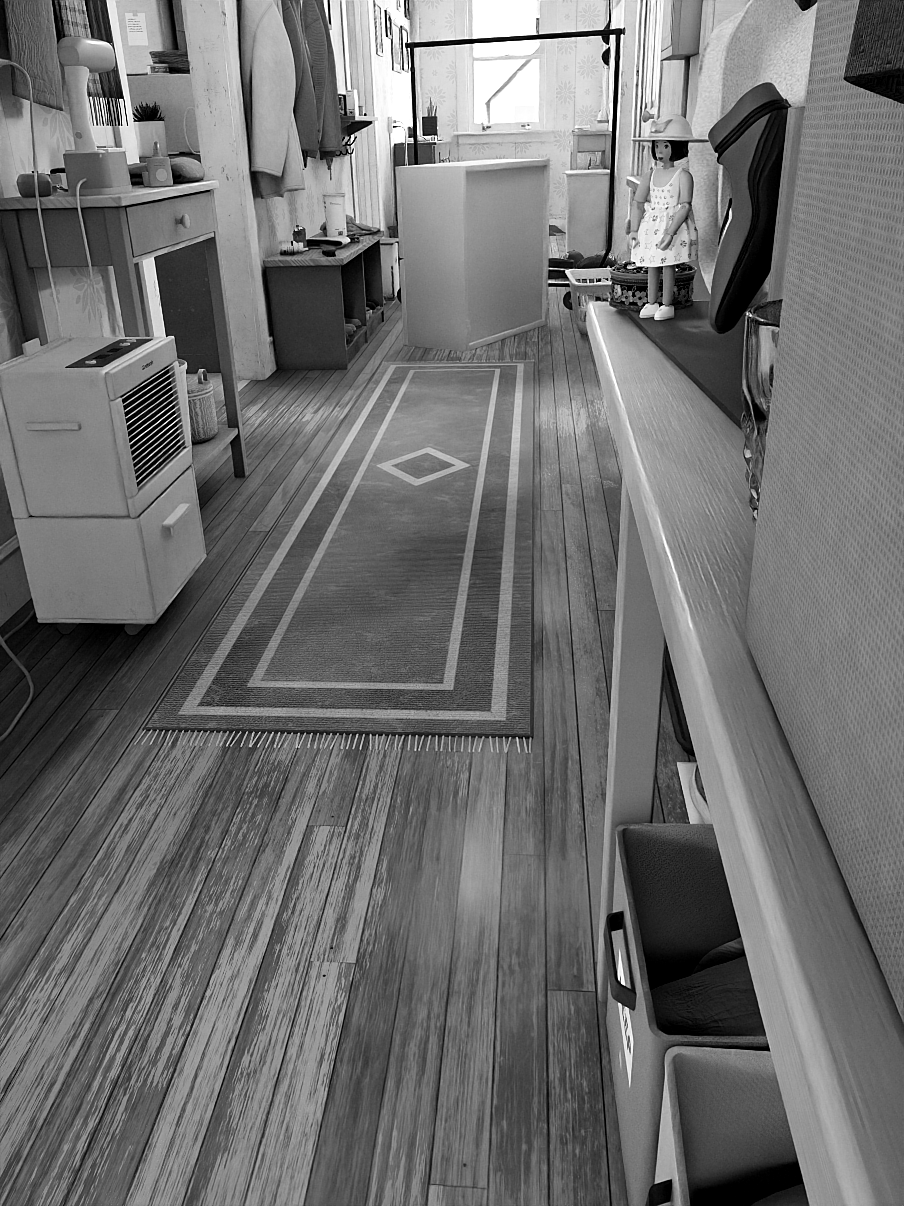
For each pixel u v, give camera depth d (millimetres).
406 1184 939
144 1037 1102
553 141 9041
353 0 6491
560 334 4756
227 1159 967
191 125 3986
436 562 2274
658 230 720
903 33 110
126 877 1342
